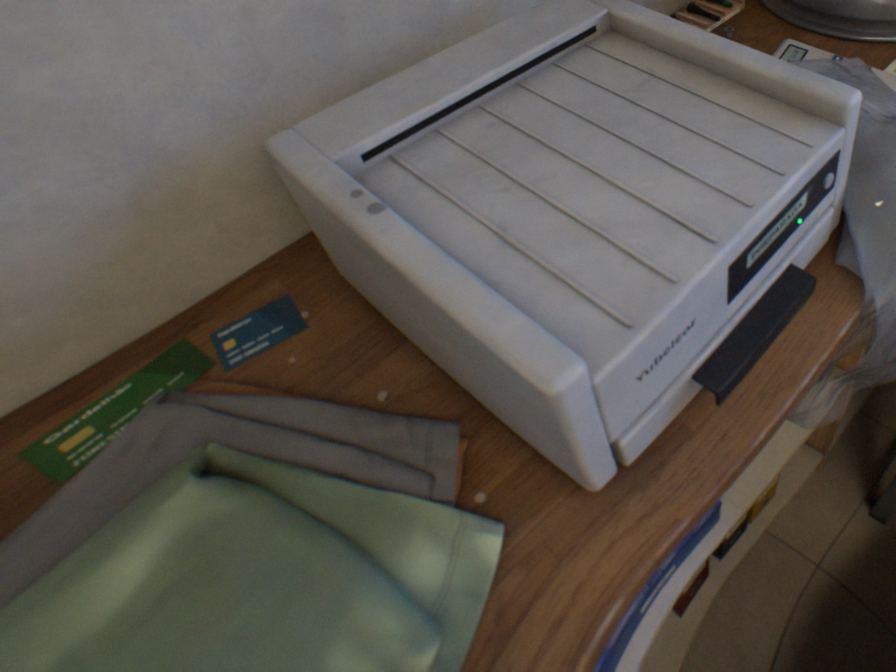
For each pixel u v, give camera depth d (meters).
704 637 1.043
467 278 0.427
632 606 0.678
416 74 0.618
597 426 0.424
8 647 0.421
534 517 0.469
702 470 0.504
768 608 1.069
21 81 0.463
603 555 0.446
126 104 0.521
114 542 0.437
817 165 0.565
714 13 1.063
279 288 0.645
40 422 0.542
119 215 0.546
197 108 0.576
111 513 0.465
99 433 0.527
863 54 0.981
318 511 0.452
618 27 0.718
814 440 1.211
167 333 0.592
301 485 0.462
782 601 1.076
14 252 0.506
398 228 0.461
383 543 0.436
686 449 0.519
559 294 0.449
